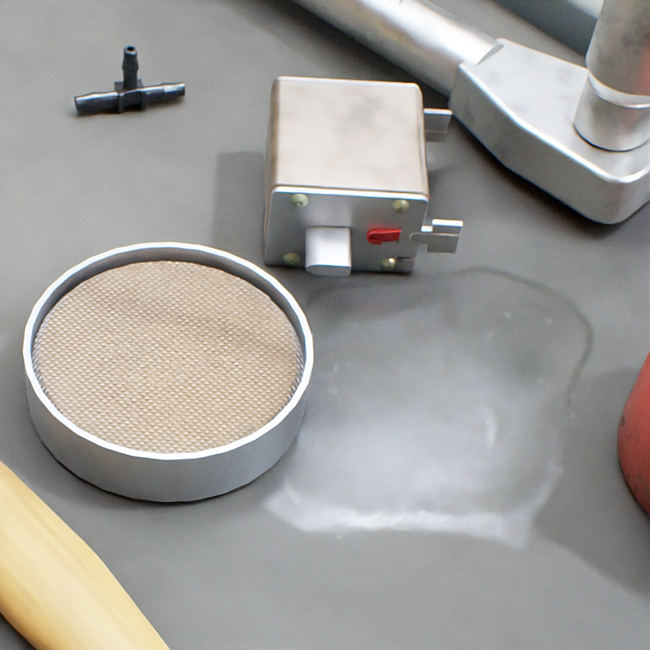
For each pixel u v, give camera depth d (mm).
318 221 404
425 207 398
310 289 414
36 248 421
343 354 399
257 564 357
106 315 383
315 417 385
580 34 481
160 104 462
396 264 416
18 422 382
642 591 355
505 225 432
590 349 403
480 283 417
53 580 332
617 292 417
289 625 346
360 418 386
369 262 416
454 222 403
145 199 435
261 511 366
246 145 451
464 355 400
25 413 384
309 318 407
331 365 396
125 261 397
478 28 491
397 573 356
